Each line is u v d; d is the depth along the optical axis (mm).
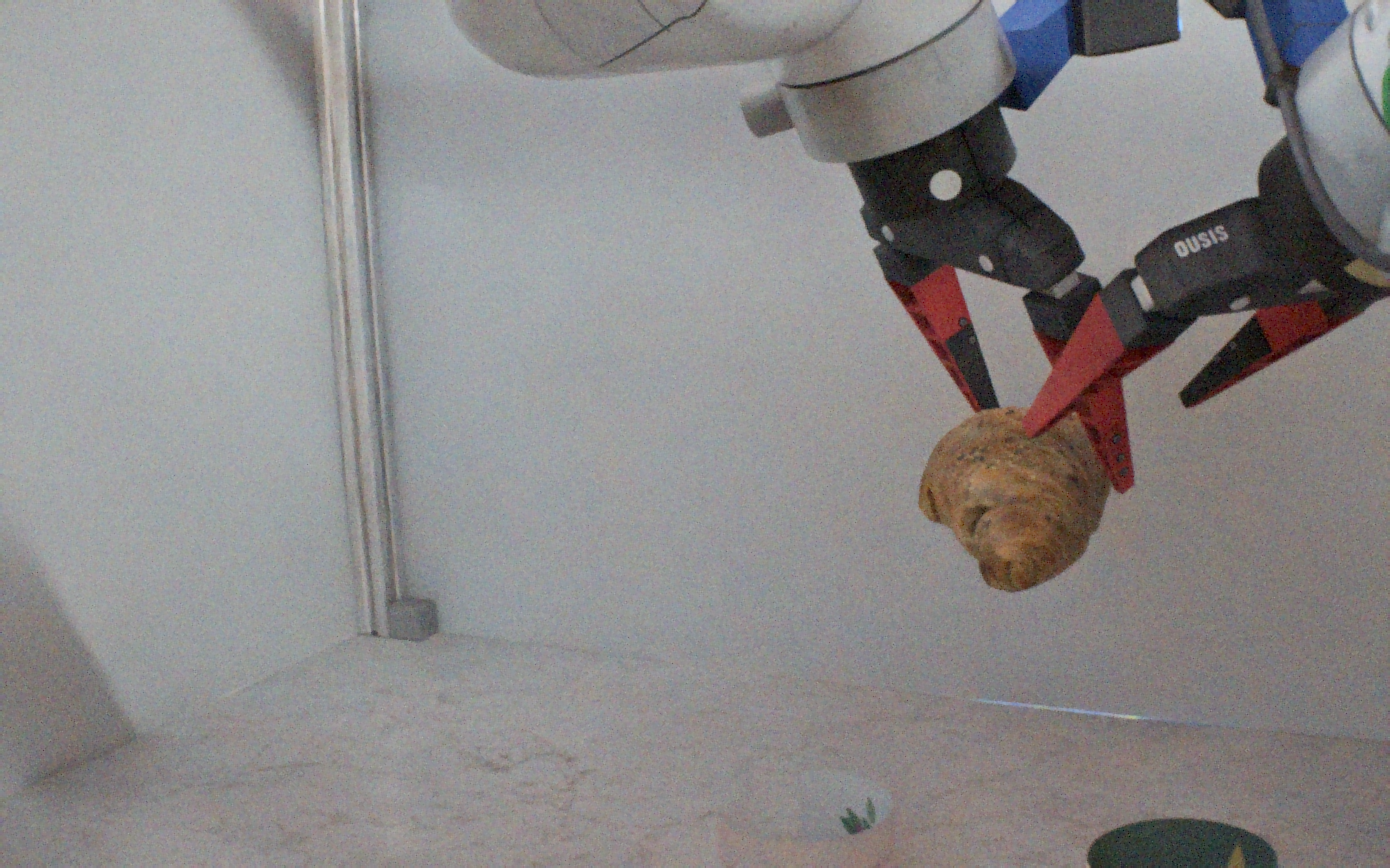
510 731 1170
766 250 1198
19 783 1074
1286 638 1080
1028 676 1167
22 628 1076
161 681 1193
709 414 1242
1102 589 1132
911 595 1196
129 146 1143
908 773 1070
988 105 559
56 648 1103
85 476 1123
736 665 1271
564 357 1289
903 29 524
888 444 1183
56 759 1104
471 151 1293
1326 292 500
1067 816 992
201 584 1228
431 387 1350
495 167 1286
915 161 554
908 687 1210
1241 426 1070
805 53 534
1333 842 928
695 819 1017
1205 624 1104
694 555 1270
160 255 1176
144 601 1177
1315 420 1047
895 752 1105
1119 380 522
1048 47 576
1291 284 482
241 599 1267
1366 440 1034
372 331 1353
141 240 1159
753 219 1198
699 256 1222
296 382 1313
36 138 1067
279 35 1271
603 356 1273
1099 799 1012
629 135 1229
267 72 1263
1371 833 934
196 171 1203
